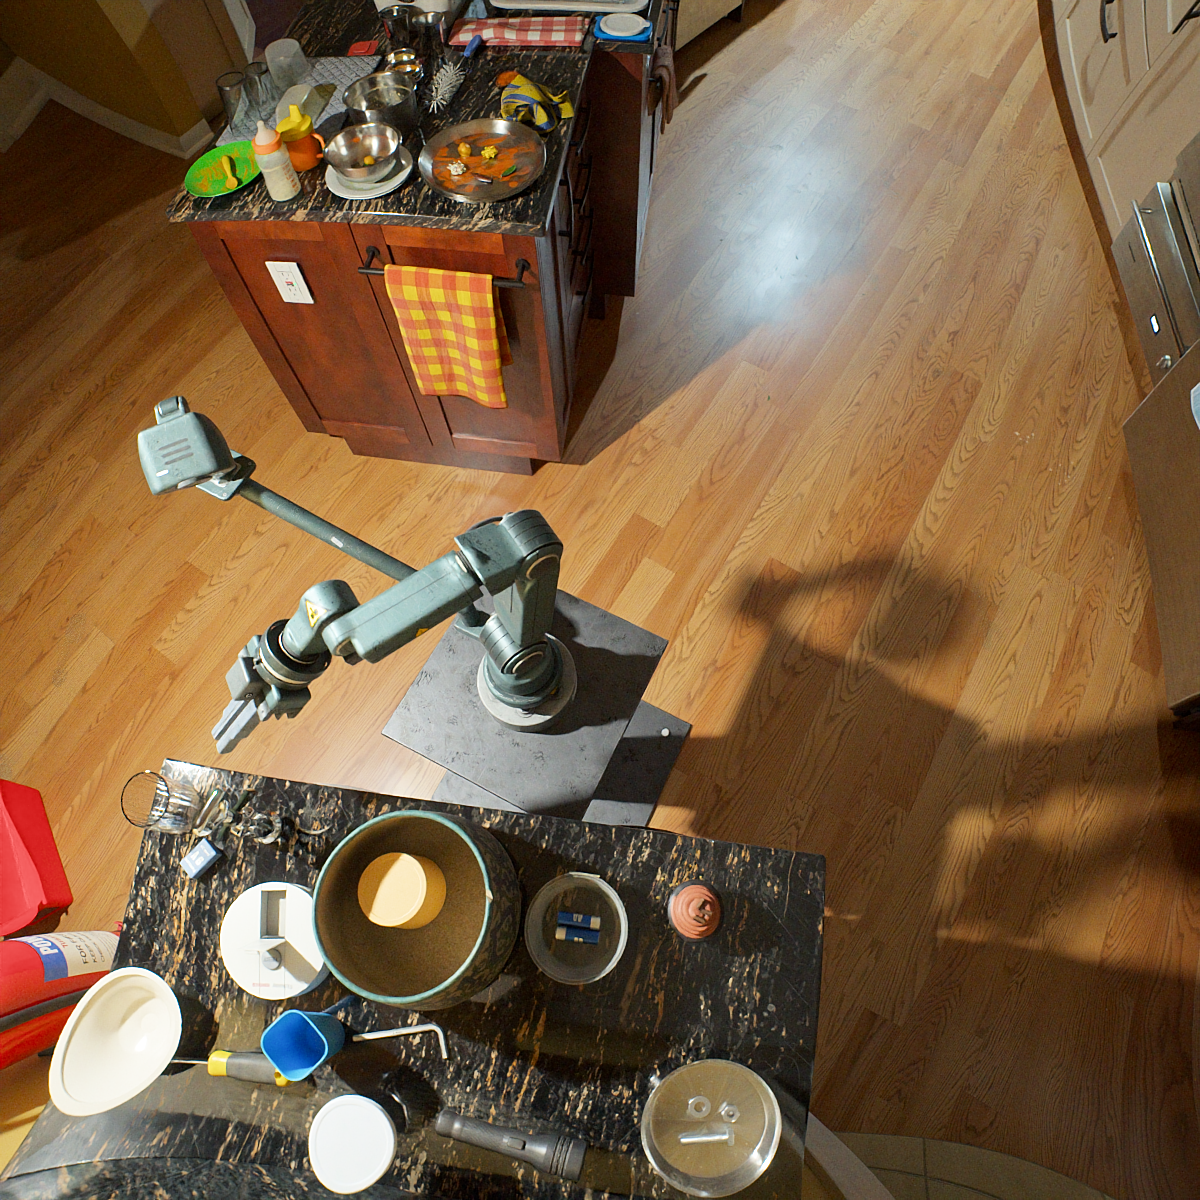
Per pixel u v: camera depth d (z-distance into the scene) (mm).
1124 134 2458
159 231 2643
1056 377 2330
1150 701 1880
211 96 2816
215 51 2740
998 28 3259
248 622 1983
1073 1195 1446
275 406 2280
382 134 1359
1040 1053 1534
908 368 2337
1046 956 1624
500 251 1417
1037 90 3050
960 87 3036
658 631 1970
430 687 1129
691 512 2123
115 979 772
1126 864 1705
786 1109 765
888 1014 1588
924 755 1833
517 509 2128
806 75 3020
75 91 2900
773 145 2795
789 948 839
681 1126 750
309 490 2154
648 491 2152
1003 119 2943
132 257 2589
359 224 1396
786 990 821
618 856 882
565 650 1106
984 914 1674
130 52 2482
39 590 2022
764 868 876
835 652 1945
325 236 1432
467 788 1789
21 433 2259
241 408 2278
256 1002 809
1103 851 1722
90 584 2030
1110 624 1975
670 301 2455
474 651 1153
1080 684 1905
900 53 3141
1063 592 2015
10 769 1803
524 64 1543
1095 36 2759
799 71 3033
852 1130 1481
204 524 2108
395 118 1384
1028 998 1585
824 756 1833
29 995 891
